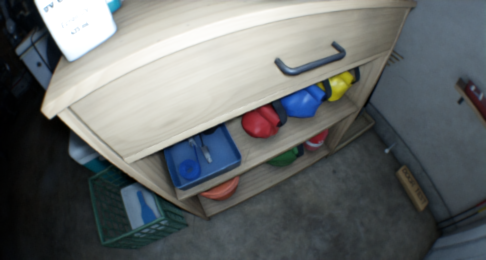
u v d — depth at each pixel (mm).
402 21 352
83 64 166
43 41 546
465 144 511
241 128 633
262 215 877
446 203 653
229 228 846
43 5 101
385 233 752
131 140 259
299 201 904
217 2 215
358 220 816
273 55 269
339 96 622
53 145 1130
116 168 824
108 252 737
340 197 896
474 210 448
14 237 596
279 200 914
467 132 491
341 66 376
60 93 142
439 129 655
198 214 705
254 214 881
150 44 168
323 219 842
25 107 1478
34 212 784
